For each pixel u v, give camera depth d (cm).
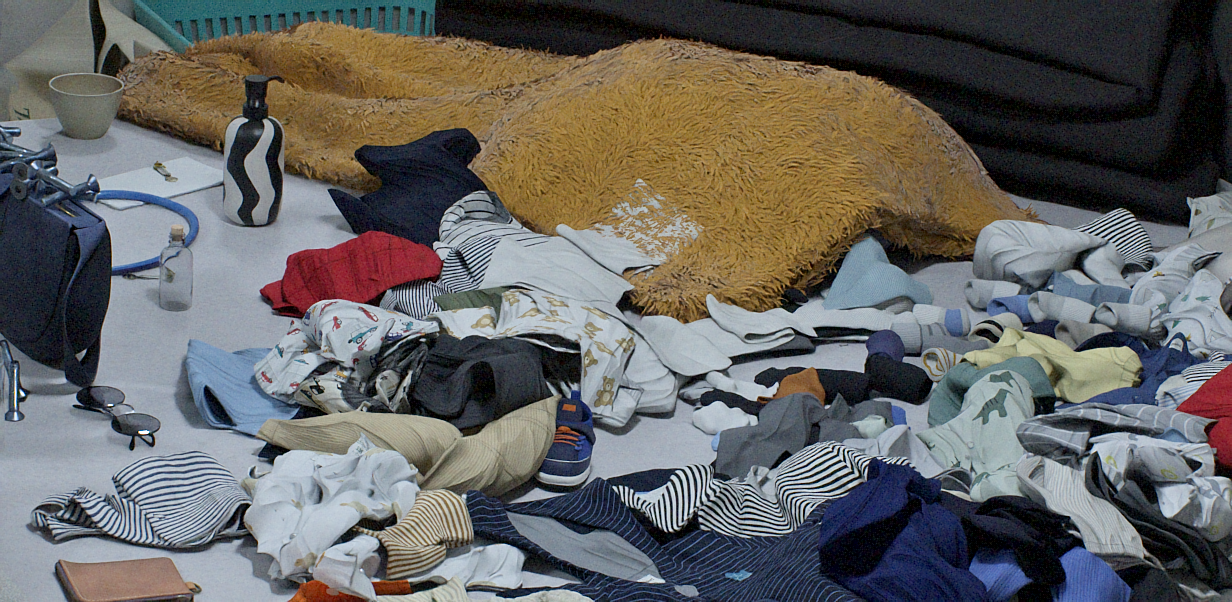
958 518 348.0
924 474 375.6
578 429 380.2
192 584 349.0
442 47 491.8
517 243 421.7
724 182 437.4
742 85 443.3
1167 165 479.0
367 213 444.1
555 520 368.5
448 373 388.4
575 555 362.0
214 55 493.7
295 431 377.1
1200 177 478.2
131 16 659.5
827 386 404.0
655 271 432.8
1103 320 421.4
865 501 341.8
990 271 440.9
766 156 436.7
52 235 389.9
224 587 350.3
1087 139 470.6
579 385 395.6
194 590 348.2
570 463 376.6
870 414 395.9
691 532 362.7
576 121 446.5
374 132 465.2
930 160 449.7
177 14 661.5
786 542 356.8
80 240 386.7
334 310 393.7
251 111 443.9
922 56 472.3
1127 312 420.6
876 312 426.1
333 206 457.5
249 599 348.1
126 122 484.2
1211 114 499.8
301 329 411.1
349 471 364.6
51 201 391.8
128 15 659.2
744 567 357.5
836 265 438.2
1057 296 427.9
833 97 444.0
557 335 394.4
